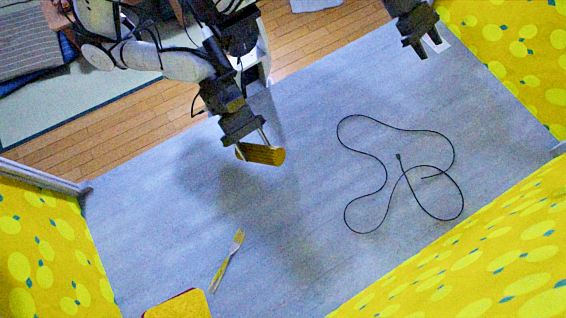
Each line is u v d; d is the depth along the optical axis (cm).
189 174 99.1
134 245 92.1
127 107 195.5
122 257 91.1
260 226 93.4
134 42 74.0
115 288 88.3
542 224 54.1
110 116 193.6
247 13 82.4
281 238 92.2
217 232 93.0
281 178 98.2
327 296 86.8
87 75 203.3
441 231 92.1
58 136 189.6
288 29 213.6
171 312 85.7
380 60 112.3
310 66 111.9
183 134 103.8
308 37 211.2
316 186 97.2
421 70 110.6
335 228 92.9
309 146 101.7
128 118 192.9
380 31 116.5
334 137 102.6
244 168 99.5
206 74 67.7
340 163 99.6
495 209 83.1
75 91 199.5
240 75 100.1
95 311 76.8
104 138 188.7
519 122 103.4
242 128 73.0
